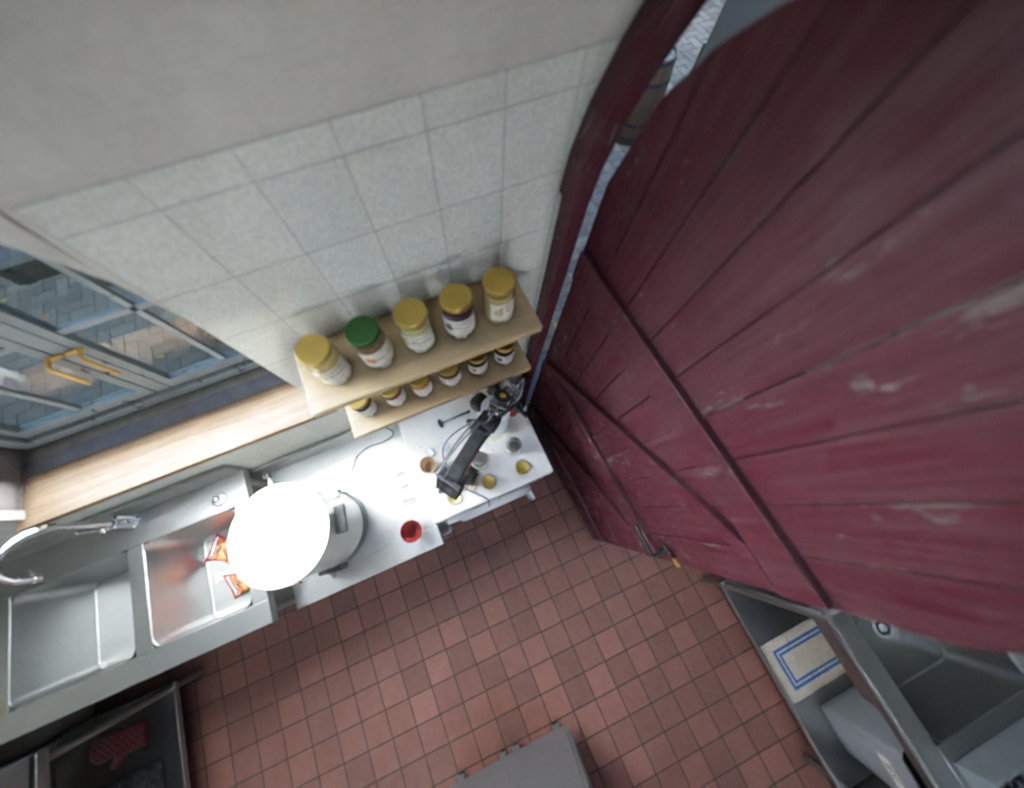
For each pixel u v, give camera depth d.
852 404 0.467
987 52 0.272
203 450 1.191
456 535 2.181
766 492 0.675
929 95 0.305
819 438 0.530
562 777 1.480
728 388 0.655
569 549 2.151
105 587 1.559
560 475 2.269
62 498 1.143
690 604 2.051
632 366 0.895
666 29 0.500
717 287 0.585
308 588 1.445
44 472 1.170
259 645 1.998
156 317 0.969
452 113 0.538
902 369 0.402
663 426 0.912
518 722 1.877
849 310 0.426
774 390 0.567
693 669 1.948
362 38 0.422
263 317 0.757
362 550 1.490
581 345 1.165
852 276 0.409
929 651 1.428
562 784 1.447
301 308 0.779
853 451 0.492
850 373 0.454
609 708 1.894
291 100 0.448
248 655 1.983
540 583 2.092
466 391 1.132
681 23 0.501
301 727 1.876
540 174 0.710
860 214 0.380
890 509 0.478
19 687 1.231
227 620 1.269
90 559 1.338
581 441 1.584
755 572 0.810
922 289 0.360
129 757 1.681
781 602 1.525
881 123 0.338
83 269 0.528
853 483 0.511
